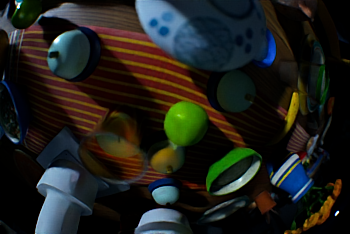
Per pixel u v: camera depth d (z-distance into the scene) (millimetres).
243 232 1832
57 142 170
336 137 1197
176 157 180
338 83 955
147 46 143
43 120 156
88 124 178
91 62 129
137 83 163
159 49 147
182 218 137
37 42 93
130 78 158
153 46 144
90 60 126
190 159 242
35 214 580
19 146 164
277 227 1789
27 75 111
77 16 101
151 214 142
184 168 252
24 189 729
